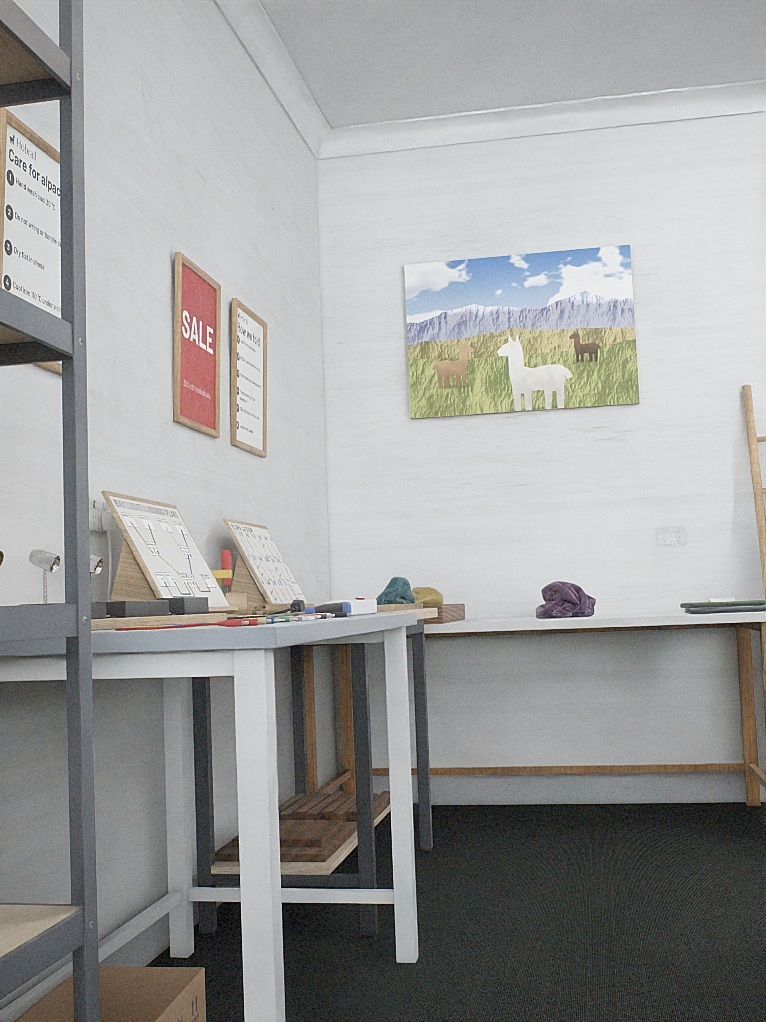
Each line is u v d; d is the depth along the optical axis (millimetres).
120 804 2725
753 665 4664
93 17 2803
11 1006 2035
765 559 4451
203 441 3460
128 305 2937
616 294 4849
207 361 3489
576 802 4739
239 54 4051
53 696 2420
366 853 2946
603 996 2447
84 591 1422
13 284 2315
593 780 4733
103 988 2249
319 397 5005
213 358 3545
